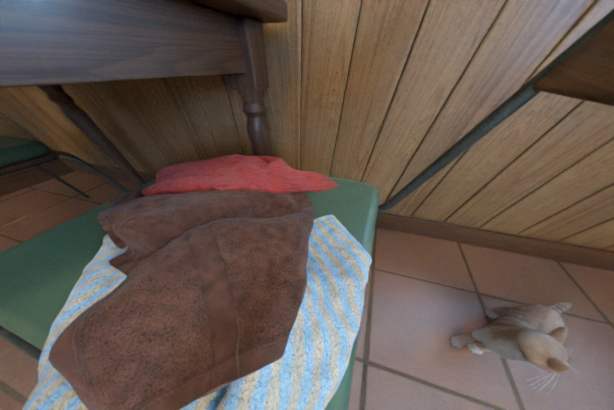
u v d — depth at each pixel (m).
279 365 0.094
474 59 0.342
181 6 0.214
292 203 0.252
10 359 0.444
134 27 0.182
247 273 0.129
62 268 0.187
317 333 0.112
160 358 0.098
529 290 0.572
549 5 0.278
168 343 0.102
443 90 0.389
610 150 0.389
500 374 0.418
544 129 0.392
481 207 0.584
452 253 0.684
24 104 0.835
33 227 0.804
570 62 0.141
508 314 0.437
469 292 0.567
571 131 0.383
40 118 0.885
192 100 0.576
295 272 0.130
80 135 0.903
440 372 0.421
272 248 0.145
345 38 0.369
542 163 0.442
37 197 0.986
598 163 0.412
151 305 0.105
